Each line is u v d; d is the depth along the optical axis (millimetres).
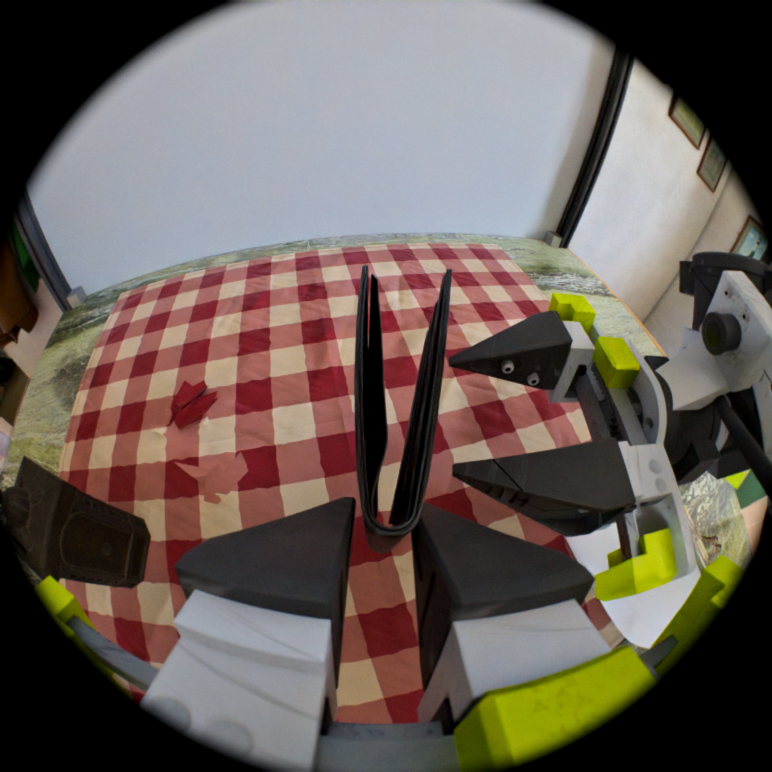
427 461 72
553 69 232
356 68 232
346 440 241
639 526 87
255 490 208
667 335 1706
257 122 262
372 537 73
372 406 106
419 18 173
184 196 306
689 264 100
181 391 245
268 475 217
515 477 88
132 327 299
